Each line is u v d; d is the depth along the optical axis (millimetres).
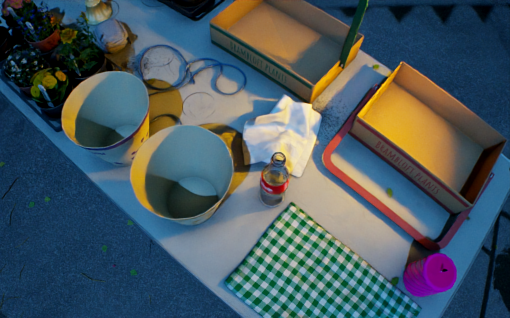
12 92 830
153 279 1394
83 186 1504
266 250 711
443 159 770
